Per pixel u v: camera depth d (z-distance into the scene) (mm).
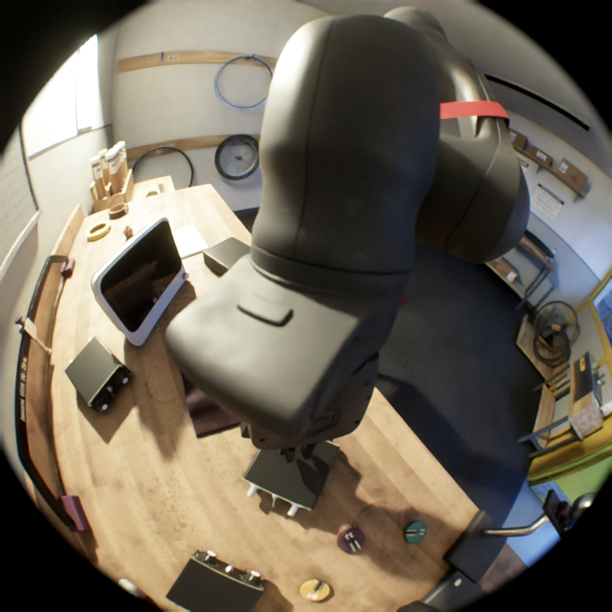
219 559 141
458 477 936
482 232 114
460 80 113
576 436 626
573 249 1696
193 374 66
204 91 1233
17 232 166
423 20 94
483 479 909
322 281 84
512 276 2457
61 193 377
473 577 96
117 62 548
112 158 609
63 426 178
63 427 177
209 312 79
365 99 53
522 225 103
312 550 176
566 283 1922
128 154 1228
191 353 66
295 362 64
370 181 69
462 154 103
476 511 210
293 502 199
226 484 225
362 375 144
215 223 640
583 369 873
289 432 55
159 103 1087
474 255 134
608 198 900
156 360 322
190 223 621
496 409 1305
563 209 1654
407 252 90
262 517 202
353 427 180
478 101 105
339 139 60
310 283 85
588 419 555
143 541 121
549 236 1997
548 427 860
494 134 105
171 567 107
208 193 796
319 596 114
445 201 118
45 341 243
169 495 189
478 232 116
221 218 666
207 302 84
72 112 303
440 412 1260
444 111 121
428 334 1739
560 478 558
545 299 2298
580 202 1363
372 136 59
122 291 270
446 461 1017
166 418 265
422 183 75
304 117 60
